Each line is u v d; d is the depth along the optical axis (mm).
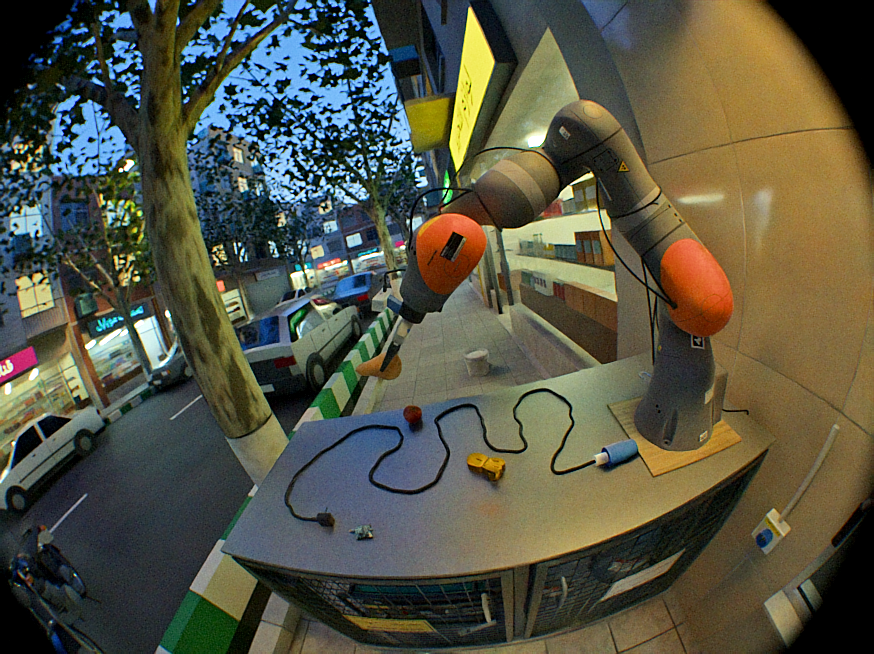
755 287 387
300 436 974
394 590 744
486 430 779
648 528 360
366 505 608
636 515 373
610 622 631
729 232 437
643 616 572
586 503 453
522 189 431
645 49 385
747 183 314
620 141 342
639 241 427
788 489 225
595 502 445
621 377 815
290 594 579
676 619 458
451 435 809
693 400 423
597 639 581
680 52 278
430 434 838
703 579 447
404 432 879
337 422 1025
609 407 693
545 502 495
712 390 413
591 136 357
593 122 341
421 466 710
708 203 482
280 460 842
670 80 383
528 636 641
